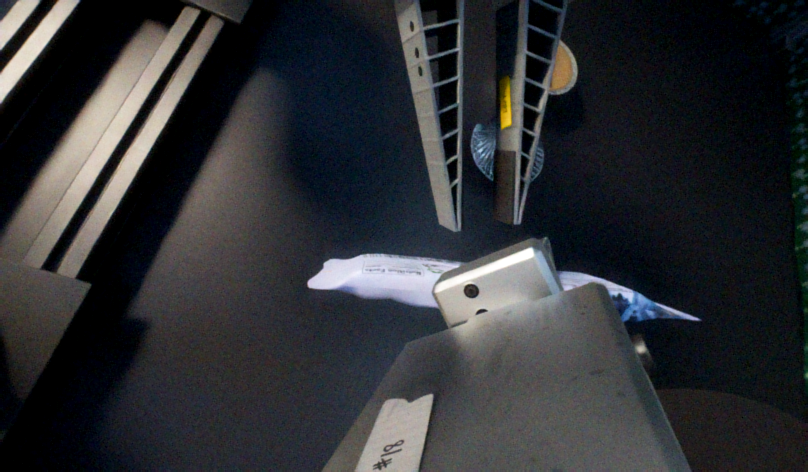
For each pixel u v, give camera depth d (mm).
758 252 581
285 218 392
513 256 84
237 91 411
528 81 154
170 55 360
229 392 339
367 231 413
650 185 552
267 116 414
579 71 570
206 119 394
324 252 394
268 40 437
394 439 52
